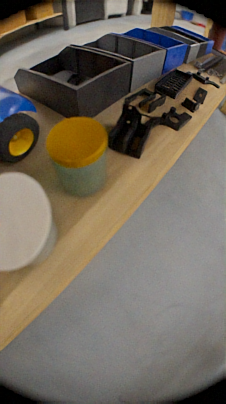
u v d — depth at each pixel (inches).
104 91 12.25
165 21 21.95
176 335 17.70
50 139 8.27
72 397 13.79
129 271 20.87
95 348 17.25
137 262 21.26
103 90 12.07
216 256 21.31
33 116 13.95
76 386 14.73
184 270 20.80
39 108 14.33
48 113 14.03
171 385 14.48
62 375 15.40
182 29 21.22
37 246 7.18
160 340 17.55
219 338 16.88
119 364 16.35
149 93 14.43
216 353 15.94
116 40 15.47
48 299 9.97
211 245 21.87
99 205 11.13
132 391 14.43
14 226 7.49
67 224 10.69
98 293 19.90
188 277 20.47
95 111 13.28
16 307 8.79
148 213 23.44
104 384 15.02
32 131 11.02
